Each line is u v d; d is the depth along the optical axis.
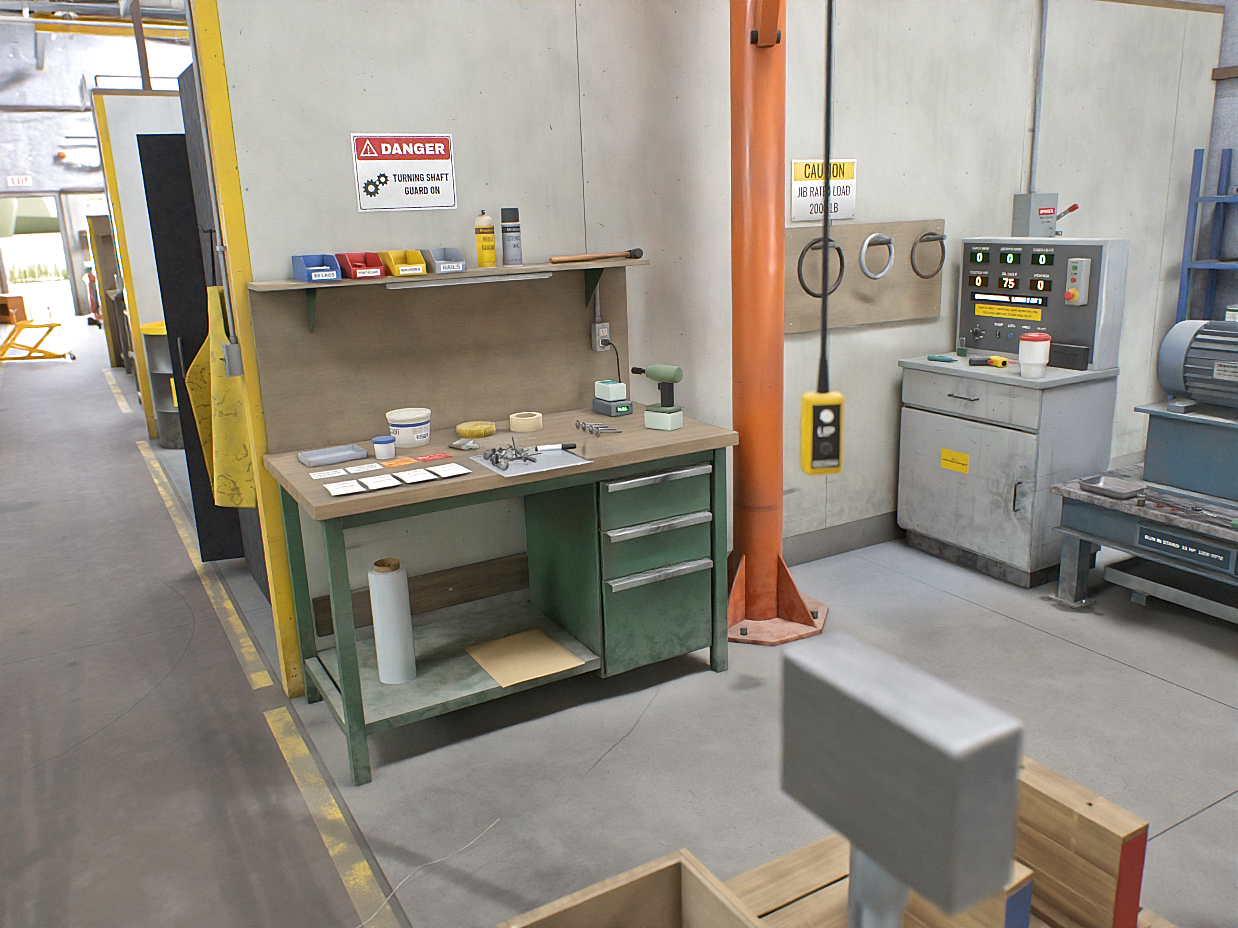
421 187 3.397
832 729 0.973
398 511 2.879
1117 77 5.075
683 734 3.212
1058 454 4.156
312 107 3.171
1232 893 2.407
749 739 3.169
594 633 3.389
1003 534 4.289
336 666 3.374
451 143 3.418
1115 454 5.741
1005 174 4.812
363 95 3.242
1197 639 3.754
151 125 7.383
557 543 3.539
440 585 3.705
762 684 3.525
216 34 2.993
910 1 4.299
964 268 4.674
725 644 3.608
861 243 4.416
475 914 2.427
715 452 3.404
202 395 4.150
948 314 4.814
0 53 16.968
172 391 7.314
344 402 3.397
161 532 5.476
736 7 3.456
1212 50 5.420
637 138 3.774
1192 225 5.432
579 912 1.889
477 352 3.604
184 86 4.163
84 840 2.771
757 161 3.548
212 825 2.819
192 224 4.561
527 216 3.616
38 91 17.342
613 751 3.127
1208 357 3.718
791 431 4.465
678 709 3.372
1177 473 3.878
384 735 3.271
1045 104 4.852
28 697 3.620
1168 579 4.043
